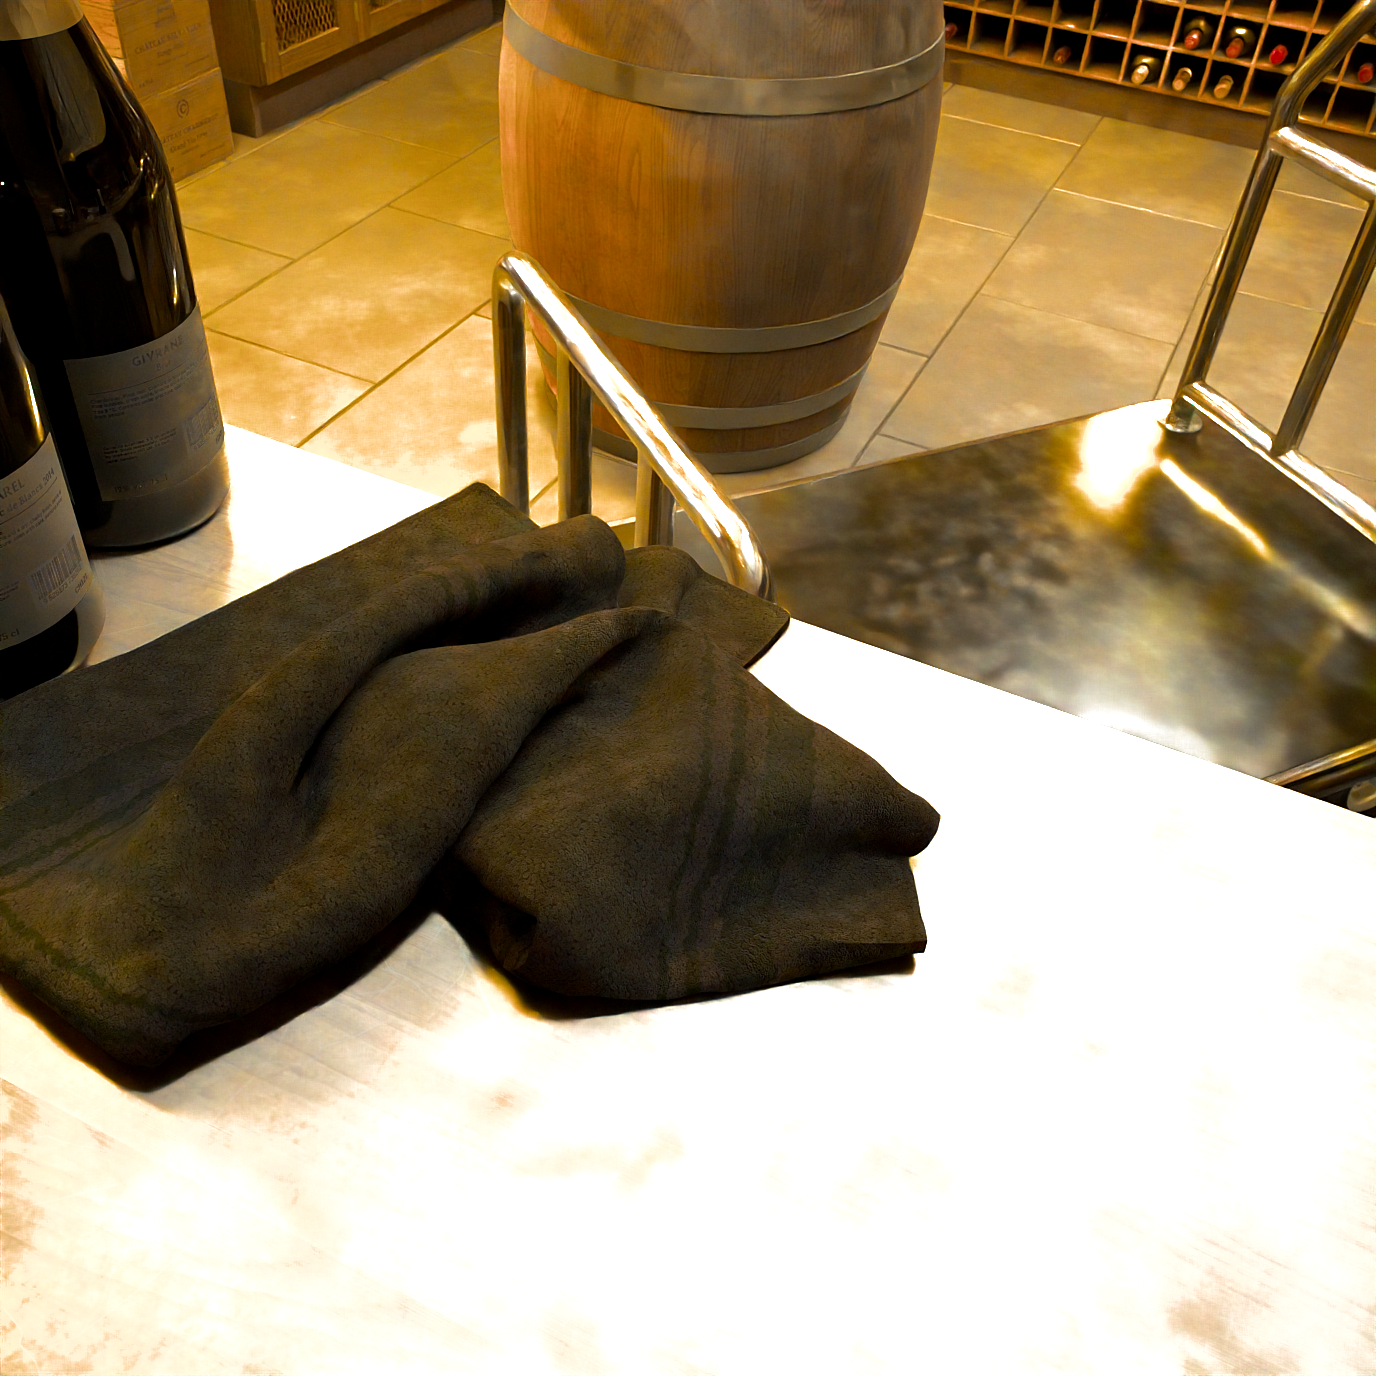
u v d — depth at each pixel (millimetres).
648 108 1805
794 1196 386
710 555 1603
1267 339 2704
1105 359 2605
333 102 3309
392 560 578
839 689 542
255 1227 370
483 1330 354
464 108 3331
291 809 455
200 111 2920
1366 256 1542
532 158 1957
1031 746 525
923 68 1900
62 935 407
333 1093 401
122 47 2678
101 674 514
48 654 504
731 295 1958
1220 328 1778
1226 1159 402
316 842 440
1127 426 1870
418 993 427
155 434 548
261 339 2472
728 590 575
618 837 424
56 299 497
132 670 519
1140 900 472
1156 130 3503
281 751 442
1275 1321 368
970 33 3550
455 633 521
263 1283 359
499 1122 397
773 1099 408
